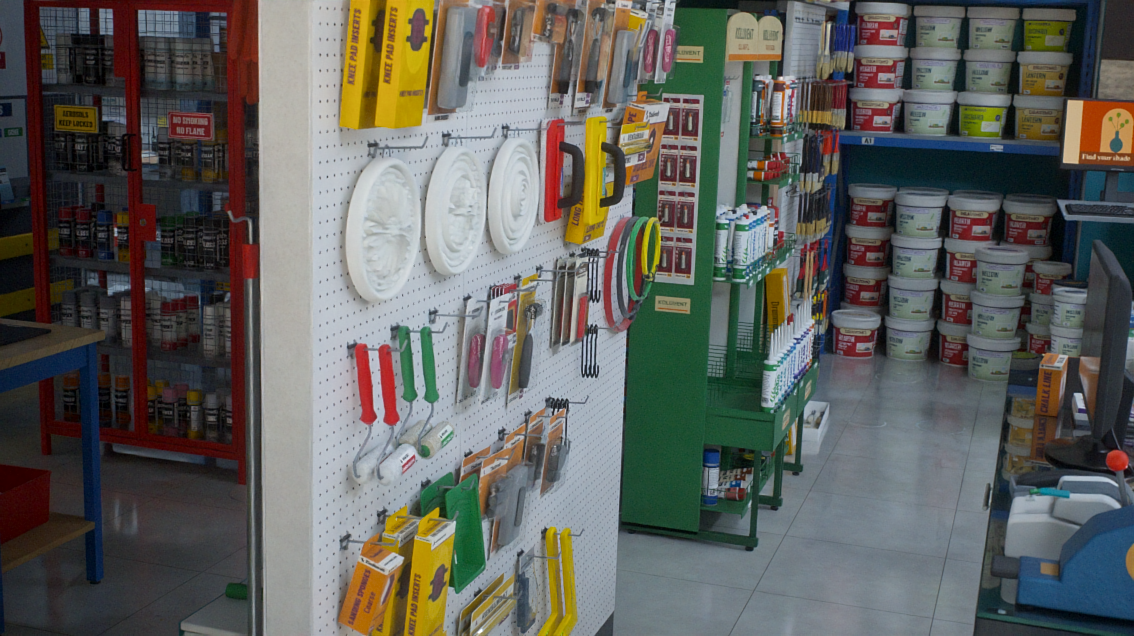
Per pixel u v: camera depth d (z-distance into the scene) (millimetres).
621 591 4809
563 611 3882
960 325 8392
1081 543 2080
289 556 2459
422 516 2798
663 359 5205
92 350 4562
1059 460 2861
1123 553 2046
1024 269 7972
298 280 2357
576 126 3589
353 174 2451
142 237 5731
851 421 7103
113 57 5648
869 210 8735
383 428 2665
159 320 5968
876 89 8300
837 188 9089
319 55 2297
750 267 5223
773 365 5115
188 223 5744
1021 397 3445
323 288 2386
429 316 2820
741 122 5465
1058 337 7022
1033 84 8024
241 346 5670
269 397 2415
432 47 2563
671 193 5065
